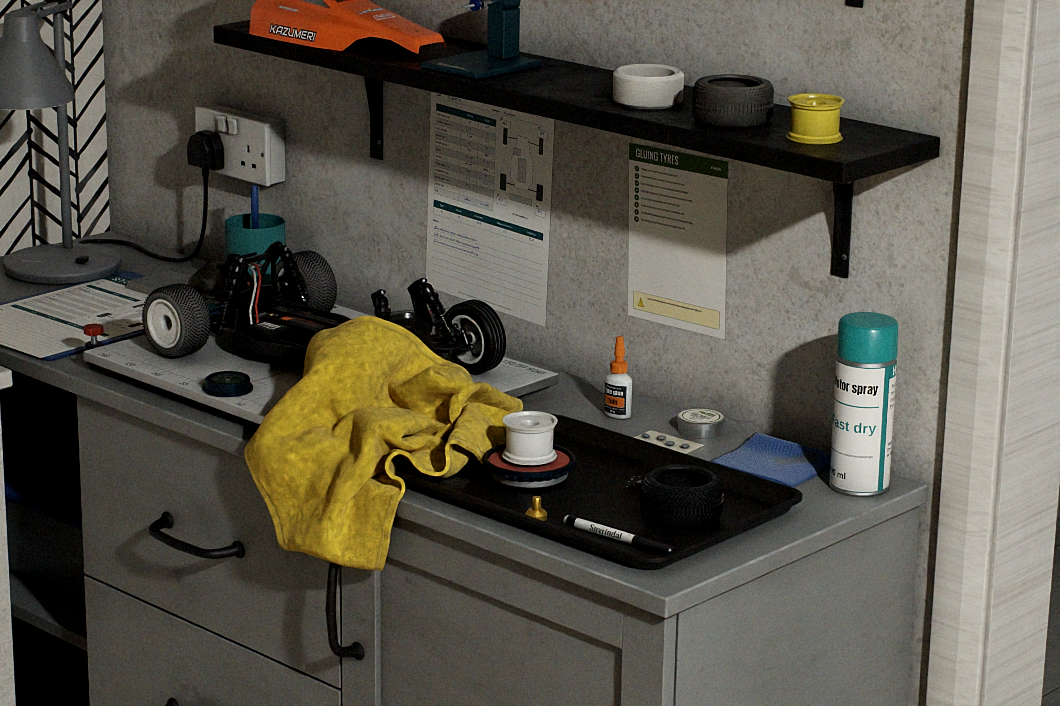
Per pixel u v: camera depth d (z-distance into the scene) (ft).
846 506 9.025
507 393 9.895
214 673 10.081
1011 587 9.309
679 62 9.684
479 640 9.004
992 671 9.346
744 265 9.682
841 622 9.084
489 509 8.850
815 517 8.922
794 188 9.437
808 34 9.240
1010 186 8.760
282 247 10.348
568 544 8.658
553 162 10.248
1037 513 9.327
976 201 8.848
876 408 9.012
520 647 8.866
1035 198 8.827
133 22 11.896
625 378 9.810
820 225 9.392
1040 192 8.842
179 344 10.106
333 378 9.422
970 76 8.754
